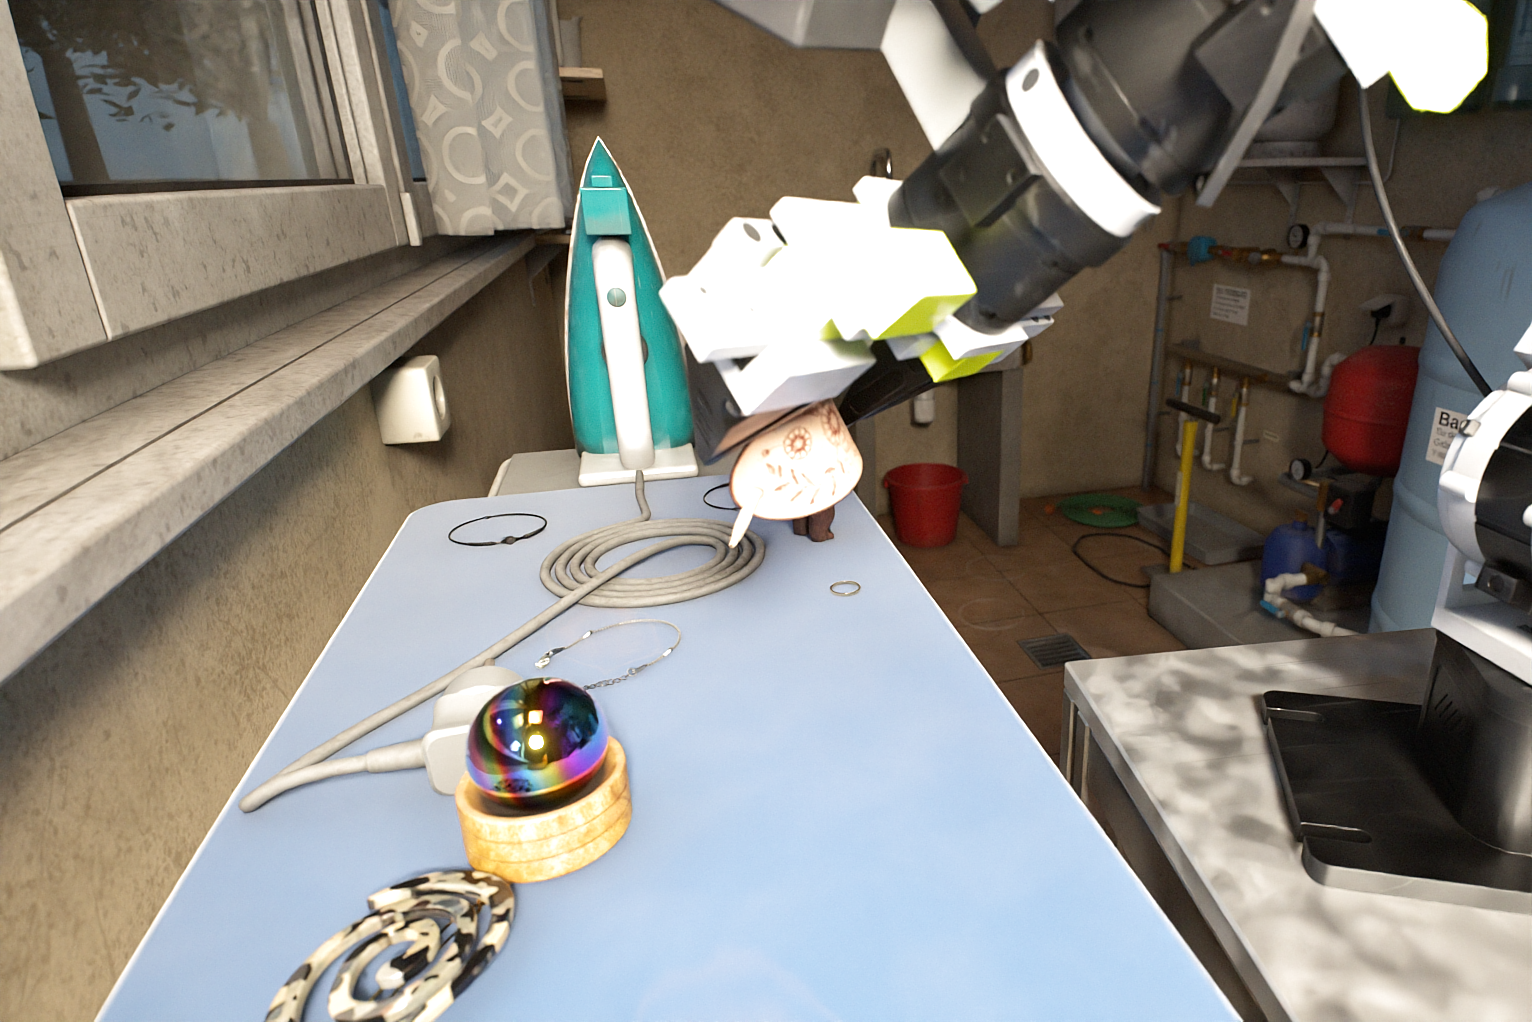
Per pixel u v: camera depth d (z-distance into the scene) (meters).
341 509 0.689
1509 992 0.308
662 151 2.608
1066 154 0.239
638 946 0.306
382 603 0.551
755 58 2.604
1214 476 3.150
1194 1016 0.281
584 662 0.483
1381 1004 0.303
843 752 0.407
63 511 0.348
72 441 0.439
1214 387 2.955
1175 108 0.227
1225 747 0.436
